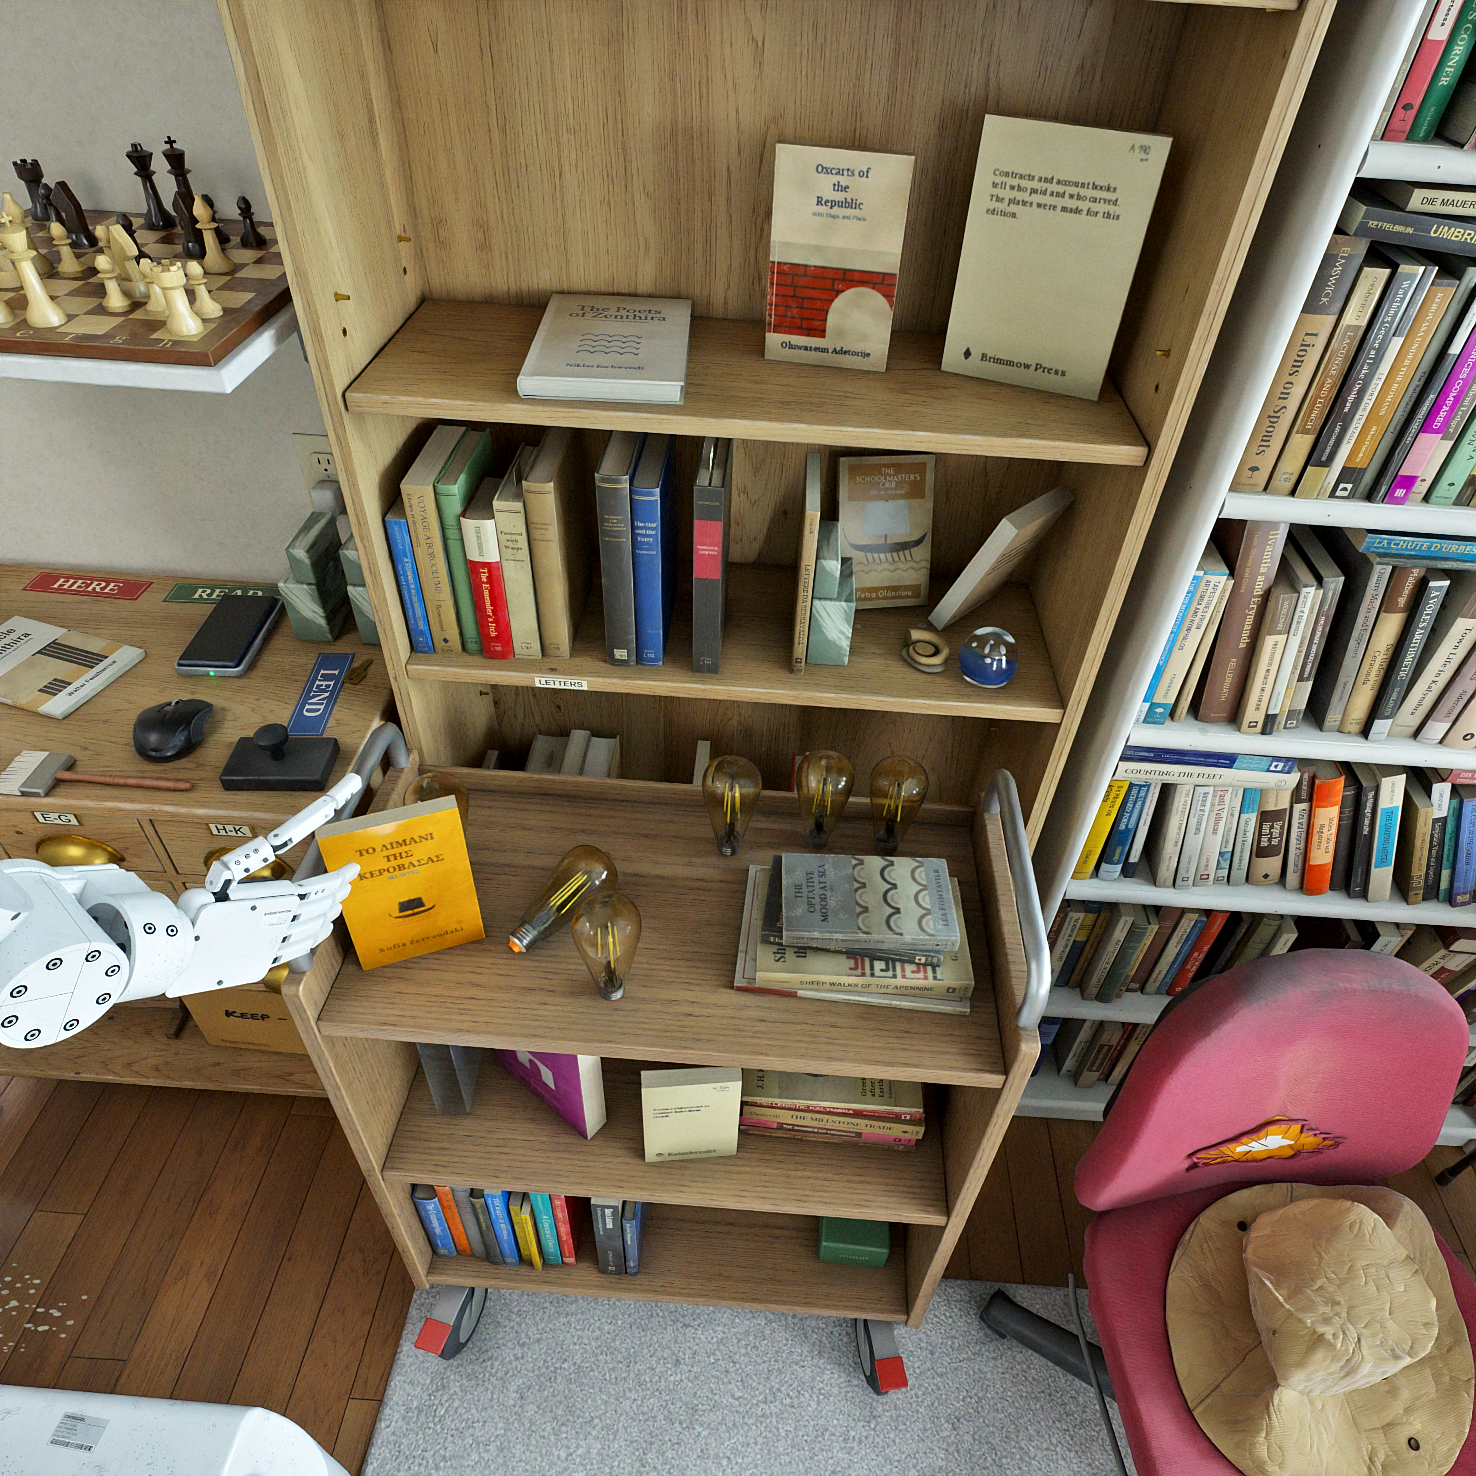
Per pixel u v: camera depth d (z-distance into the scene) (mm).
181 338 837
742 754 1569
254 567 1414
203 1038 1592
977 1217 1637
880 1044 955
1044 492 1242
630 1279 1360
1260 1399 1031
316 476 1308
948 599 1201
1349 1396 1056
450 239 1076
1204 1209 1222
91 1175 1616
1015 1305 1450
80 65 1012
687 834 1149
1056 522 1220
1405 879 1326
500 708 1528
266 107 763
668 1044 943
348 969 988
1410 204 776
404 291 1059
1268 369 855
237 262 983
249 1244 1551
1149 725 1151
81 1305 1477
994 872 1056
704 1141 1152
